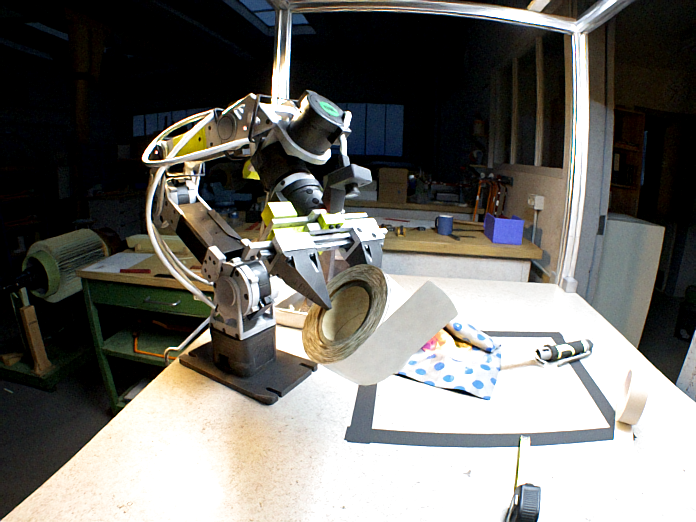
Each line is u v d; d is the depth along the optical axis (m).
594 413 0.478
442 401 0.541
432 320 0.334
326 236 0.440
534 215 2.002
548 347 0.643
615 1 0.649
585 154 0.941
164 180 0.584
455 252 1.778
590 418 0.468
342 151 0.422
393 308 0.348
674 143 3.400
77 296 3.124
